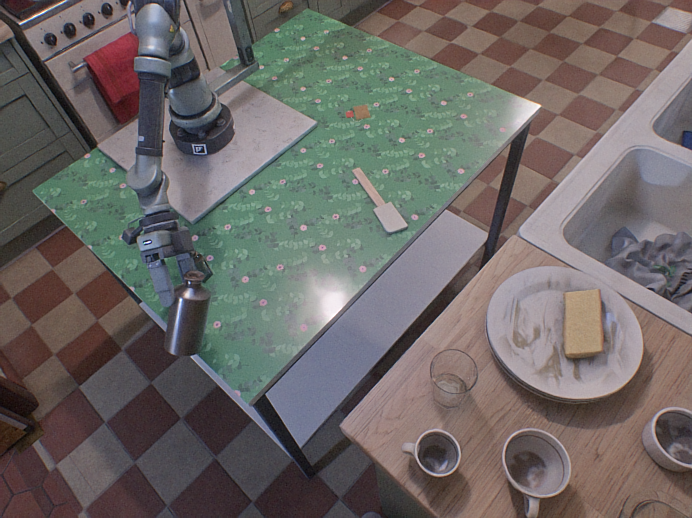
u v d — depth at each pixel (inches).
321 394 60.46
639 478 28.60
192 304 34.83
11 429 67.38
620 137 43.86
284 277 42.66
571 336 31.89
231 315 41.03
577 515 27.86
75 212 49.46
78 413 71.58
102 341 77.95
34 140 77.85
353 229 44.89
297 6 102.14
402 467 30.16
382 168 48.84
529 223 39.47
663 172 43.33
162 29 33.42
